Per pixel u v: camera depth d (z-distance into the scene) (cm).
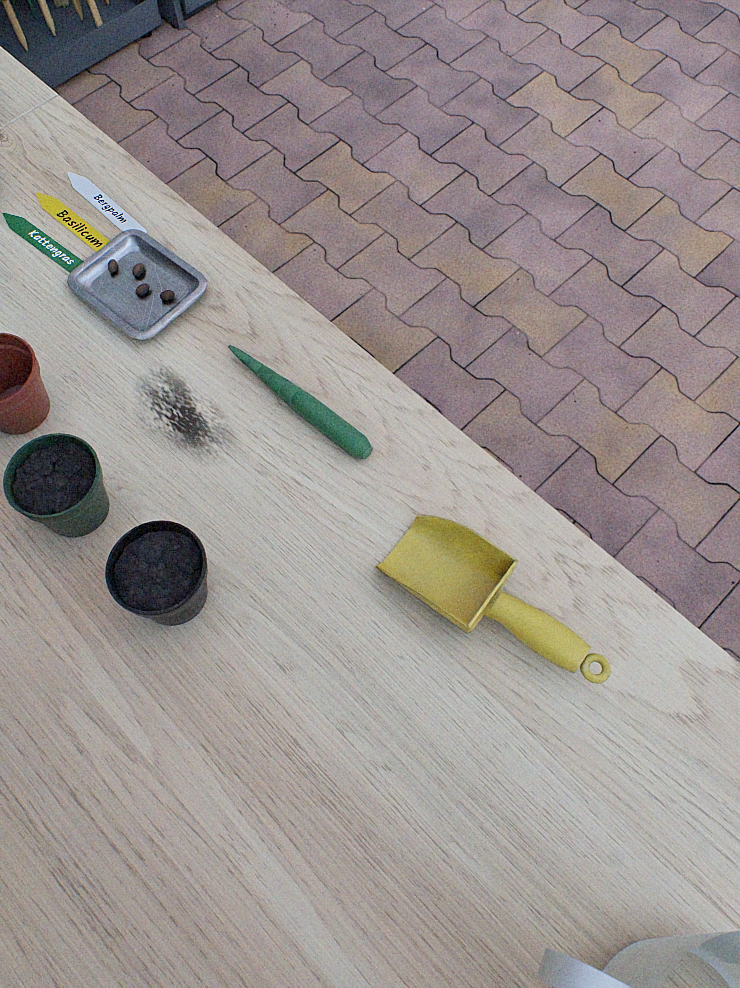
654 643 59.6
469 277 188.7
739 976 49.3
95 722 57.4
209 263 75.4
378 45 224.1
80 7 220.4
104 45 215.6
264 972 50.7
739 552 158.7
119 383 69.8
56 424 68.0
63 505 58.9
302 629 60.3
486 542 59.3
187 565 56.8
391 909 52.2
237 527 63.9
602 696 58.0
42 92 85.6
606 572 62.0
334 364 70.5
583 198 199.1
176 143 208.3
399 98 214.9
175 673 58.9
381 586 61.7
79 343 71.6
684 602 154.4
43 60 206.2
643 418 172.0
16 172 80.6
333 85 217.3
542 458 168.0
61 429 67.8
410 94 215.6
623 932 51.6
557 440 169.8
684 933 51.5
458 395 174.8
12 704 58.0
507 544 63.1
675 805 54.8
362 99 214.9
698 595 155.0
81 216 78.1
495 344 180.5
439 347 180.3
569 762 56.0
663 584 156.0
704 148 206.2
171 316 71.1
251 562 62.6
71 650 59.7
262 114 212.7
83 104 214.8
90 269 74.0
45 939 51.6
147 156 206.4
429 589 61.3
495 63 220.6
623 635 59.9
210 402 68.9
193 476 65.8
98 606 61.1
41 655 59.6
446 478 65.6
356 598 61.3
